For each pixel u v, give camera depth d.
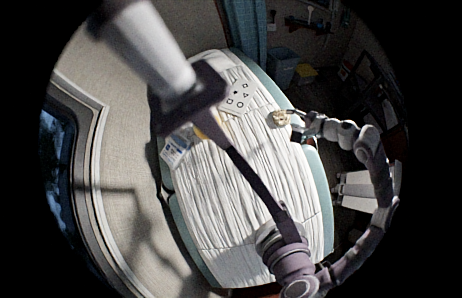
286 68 0.840
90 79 0.134
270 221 0.254
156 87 0.050
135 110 0.430
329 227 0.185
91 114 0.164
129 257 0.100
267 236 0.219
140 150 0.405
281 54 0.876
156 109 0.071
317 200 0.242
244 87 0.419
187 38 0.512
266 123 0.360
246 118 0.382
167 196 0.400
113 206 0.174
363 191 0.260
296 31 0.559
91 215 0.079
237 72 0.459
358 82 0.355
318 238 0.184
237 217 0.297
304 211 0.246
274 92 0.389
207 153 0.380
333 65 1.016
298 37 0.635
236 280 0.192
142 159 0.400
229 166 0.351
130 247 0.134
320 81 1.128
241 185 0.325
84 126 0.133
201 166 0.372
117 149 0.278
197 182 0.361
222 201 0.323
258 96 0.396
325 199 0.234
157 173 0.464
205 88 0.064
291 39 0.681
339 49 0.588
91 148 0.160
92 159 0.141
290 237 0.147
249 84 0.418
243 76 0.443
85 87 0.118
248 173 0.196
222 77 0.064
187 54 0.644
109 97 0.259
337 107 0.800
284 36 0.654
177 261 0.246
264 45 0.557
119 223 0.159
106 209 0.142
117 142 0.285
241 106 0.397
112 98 0.277
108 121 0.253
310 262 0.063
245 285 0.168
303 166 0.291
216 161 0.365
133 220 0.218
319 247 0.162
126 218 0.196
